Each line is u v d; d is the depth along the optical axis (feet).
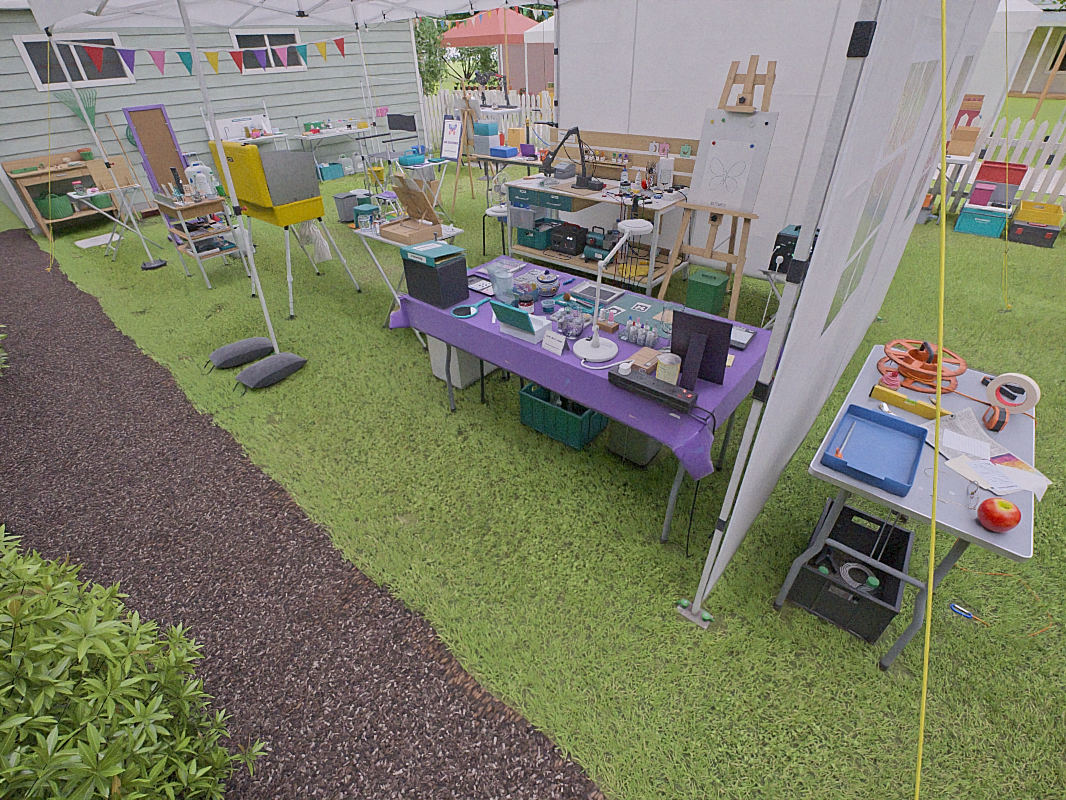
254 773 4.583
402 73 29.795
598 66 13.411
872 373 5.703
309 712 5.032
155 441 8.763
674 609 5.853
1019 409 4.888
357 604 6.049
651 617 5.799
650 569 6.257
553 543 6.668
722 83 11.643
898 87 3.494
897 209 6.519
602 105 13.857
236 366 10.882
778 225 12.288
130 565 6.571
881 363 5.833
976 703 4.877
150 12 14.074
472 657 5.441
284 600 6.105
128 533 7.036
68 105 19.408
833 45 9.973
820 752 4.604
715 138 10.347
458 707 5.038
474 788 4.464
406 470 7.945
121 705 3.435
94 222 21.370
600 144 13.705
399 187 9.903
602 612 5.860
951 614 5.674
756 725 4.822
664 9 11.707
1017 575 6.048
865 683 5.055
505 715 4.977
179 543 6.881
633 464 7.901
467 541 6.791
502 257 9.051
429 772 4.573
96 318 13.236
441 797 4.409
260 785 4.505
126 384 10.378
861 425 4.915
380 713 5.007
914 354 5.697
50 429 9.140
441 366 9.896
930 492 4.170
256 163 10.761
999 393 5.061
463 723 4.919
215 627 5.818
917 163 6.374
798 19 10.147
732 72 9.775
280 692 5.197
